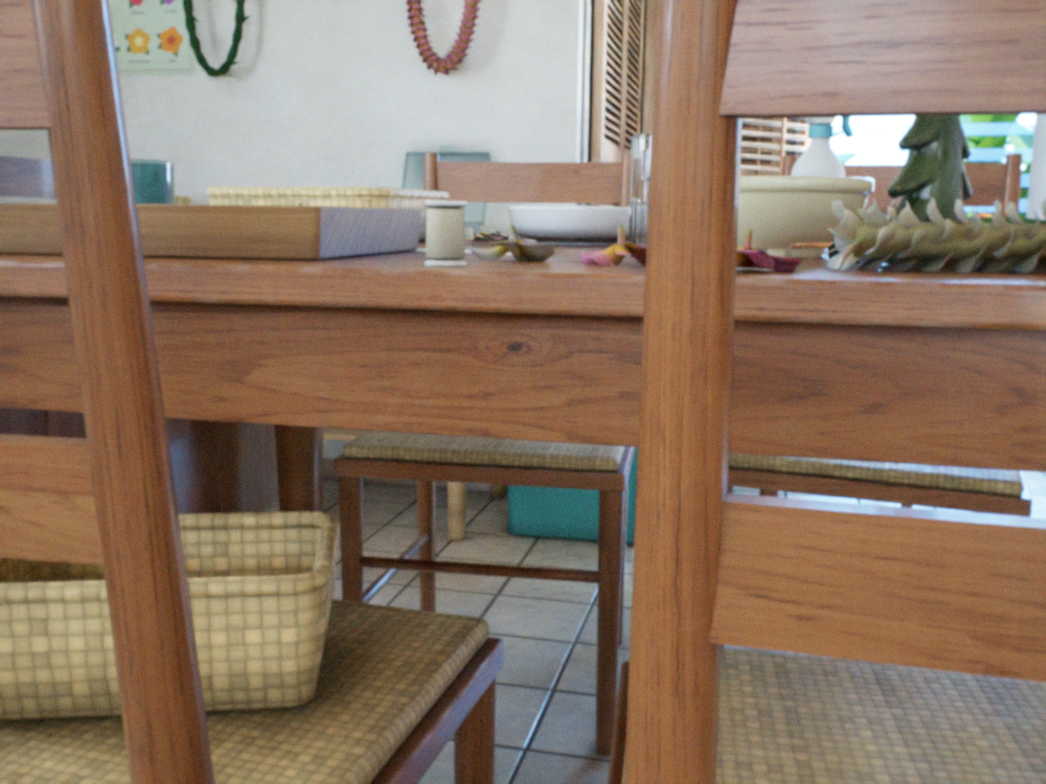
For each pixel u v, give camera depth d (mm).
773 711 698
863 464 1422
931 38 294
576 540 2533
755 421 676
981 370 639
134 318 406
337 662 767
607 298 623
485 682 820
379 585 1655
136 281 405
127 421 412
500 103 2818
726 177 320
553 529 2539
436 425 729
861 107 302
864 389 657
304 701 684
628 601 2130
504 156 2838
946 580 338
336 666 760
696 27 306
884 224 705
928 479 1378
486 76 2816
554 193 1846
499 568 1502
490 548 2463
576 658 1849
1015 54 289
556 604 2109
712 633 362
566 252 1040
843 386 660
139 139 3089
